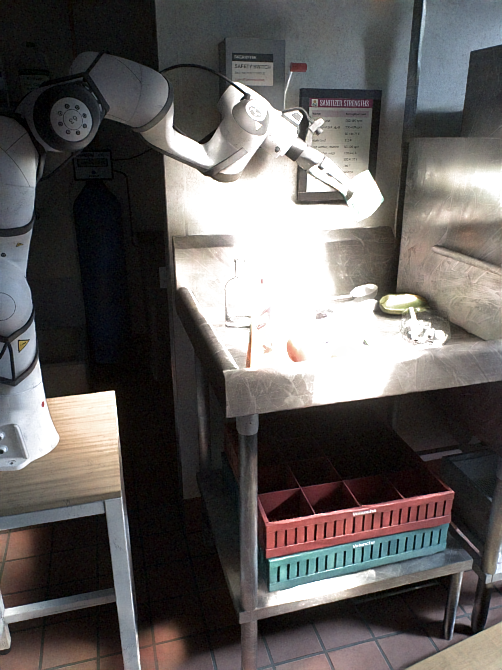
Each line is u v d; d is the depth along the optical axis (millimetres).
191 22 1415
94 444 1124
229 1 1423
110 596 1535
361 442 1715
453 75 1655
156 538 1941
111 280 3007
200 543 1917
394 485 1493
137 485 2233
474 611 1543
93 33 2860
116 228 2952
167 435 2603
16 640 1550
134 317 3435
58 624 1601
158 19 1393
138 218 3238
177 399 1768
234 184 1586
